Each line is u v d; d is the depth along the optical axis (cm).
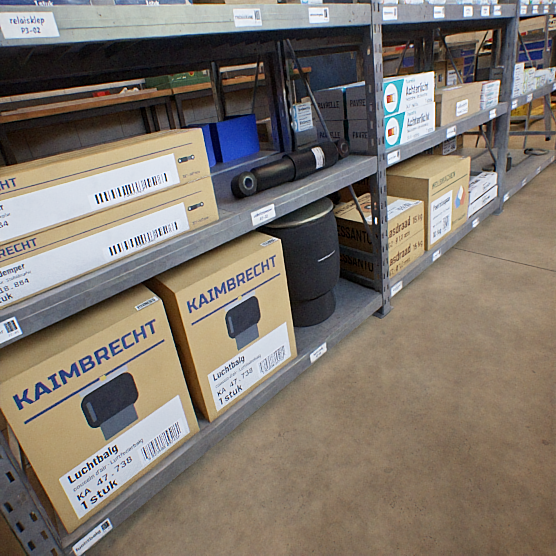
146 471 87.1
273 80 149.9
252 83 357.9
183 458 91.2
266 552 77.1
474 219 189.4
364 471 89.6
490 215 213.3
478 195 191.8
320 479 89.5
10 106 286.0
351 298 141.0
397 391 109.9
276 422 106.8
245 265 95.4
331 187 109.5
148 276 76.2
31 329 63.4
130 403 81.0
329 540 77.3
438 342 125.9
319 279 120.4
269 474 92.7
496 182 208.2
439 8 130.2
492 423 95.5
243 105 433.7
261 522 82.7
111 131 342.1
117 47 94.4
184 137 78.1
